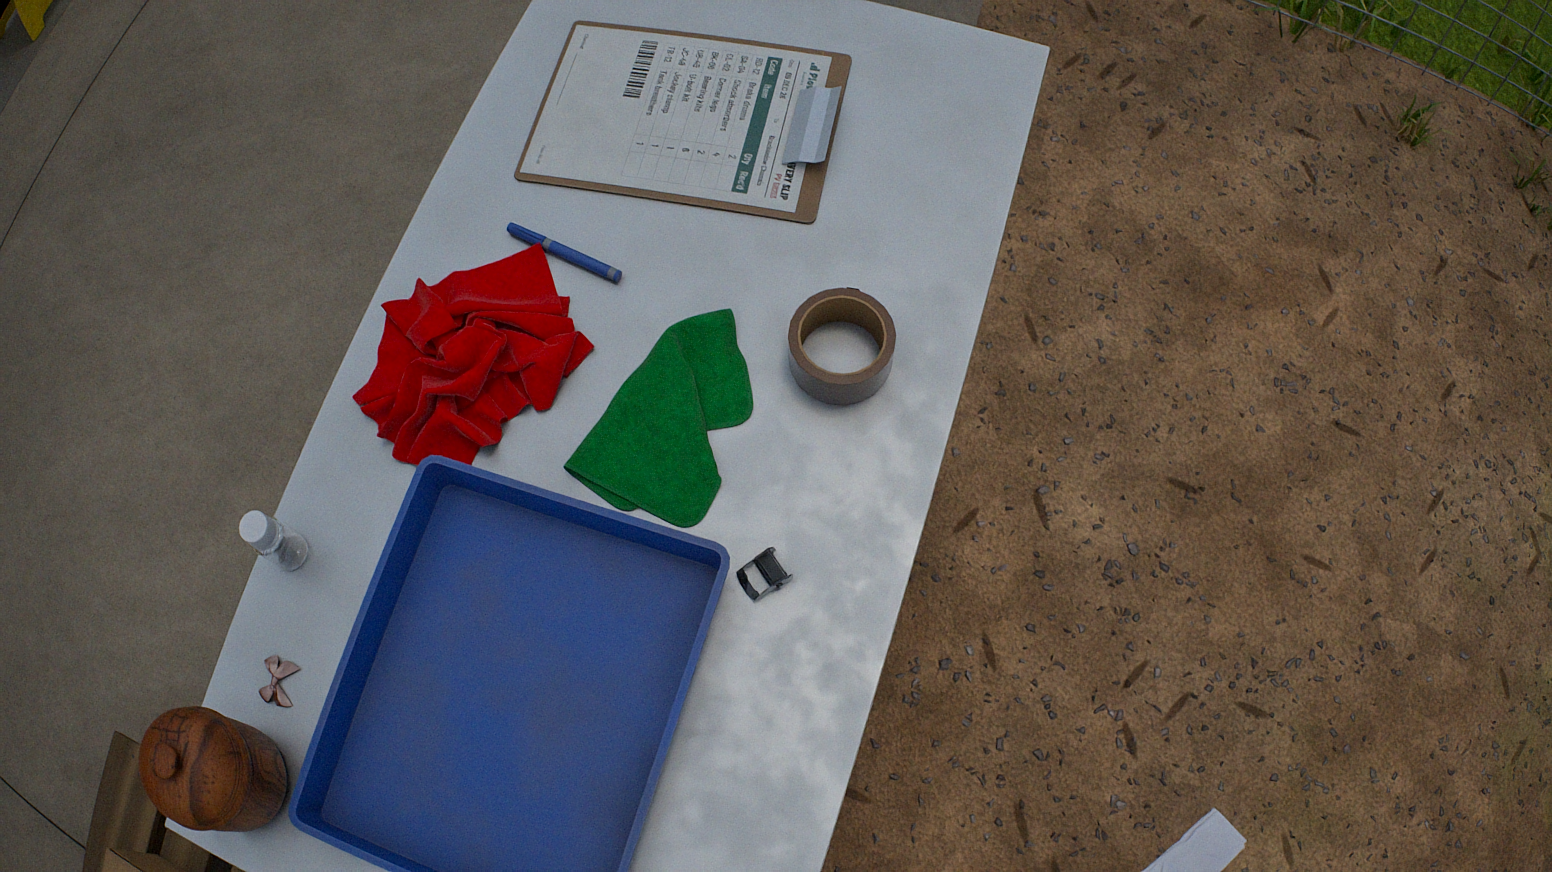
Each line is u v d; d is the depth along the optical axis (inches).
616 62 47.22
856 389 40.43
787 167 45.14
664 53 47.35
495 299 42.83
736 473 40.72
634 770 36.90
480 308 41.76
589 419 41.49
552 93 46.67
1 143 89.75
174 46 92.14
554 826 36.21
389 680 37.93
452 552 39.59
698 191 44.76
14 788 67.45
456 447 40.94
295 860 35.67
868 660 38.32
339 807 36.30
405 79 89.12
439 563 39.45
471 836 36.05
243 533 36.39
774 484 40.57
